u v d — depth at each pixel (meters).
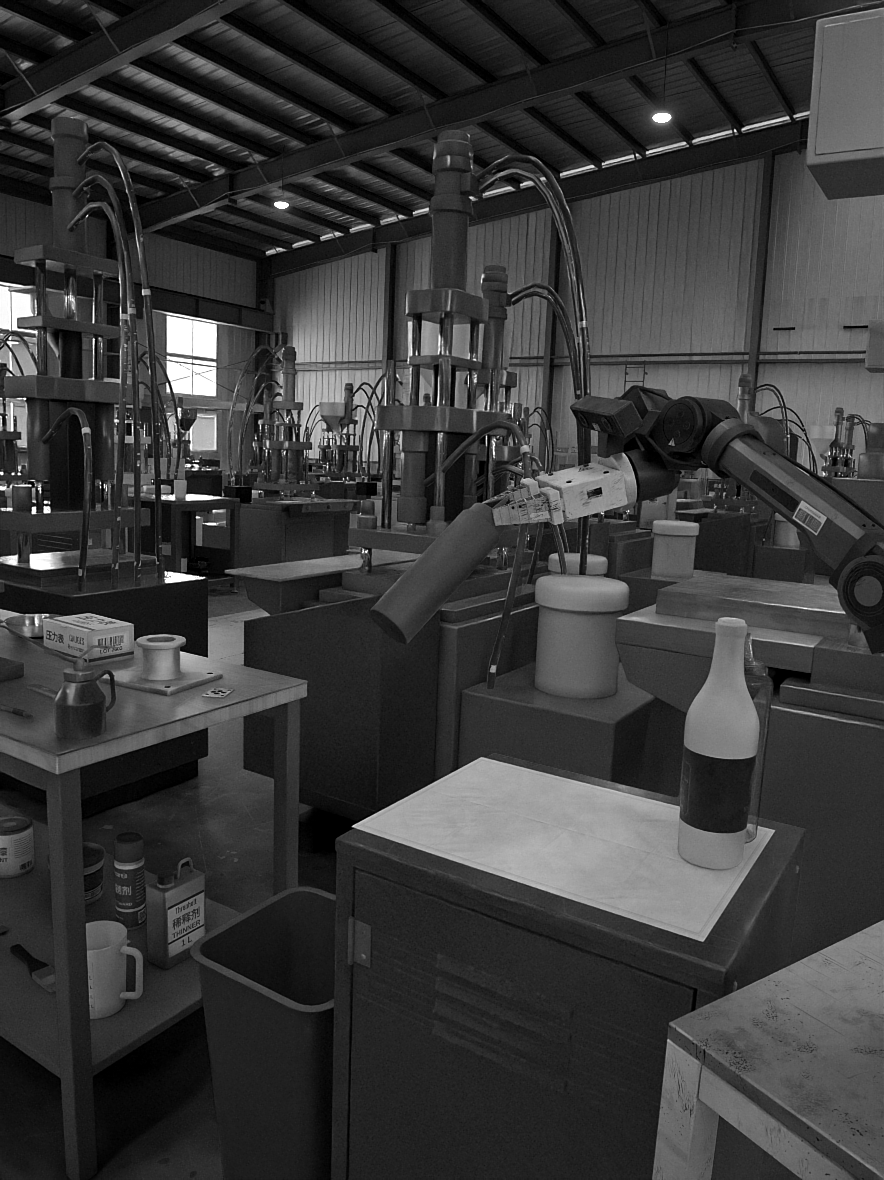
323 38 13.276
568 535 5.269
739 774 0.961
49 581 3.029
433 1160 1.009
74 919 1.445
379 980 1.024
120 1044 1.572
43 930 1.929
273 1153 1.377
